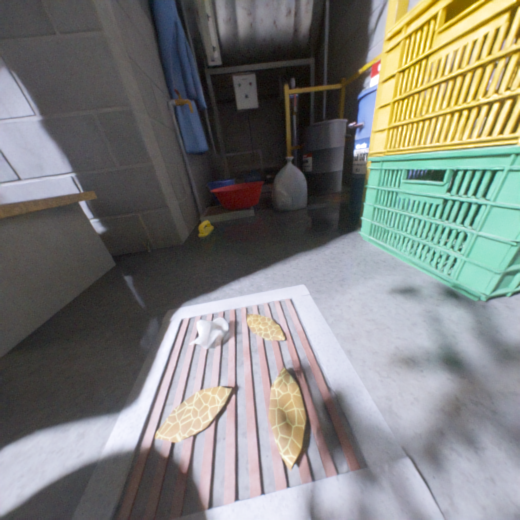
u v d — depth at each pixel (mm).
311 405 260
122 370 351
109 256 792
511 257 323
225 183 1636
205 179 2009
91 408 297
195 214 1321
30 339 460
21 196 764
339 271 553
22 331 463
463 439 215
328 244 729
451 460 202
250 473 210
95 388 326
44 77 619
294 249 728
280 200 1268
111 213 842
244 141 2892
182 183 1145
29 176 737
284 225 1018
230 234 999
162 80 1110
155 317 474
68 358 393
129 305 535
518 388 250
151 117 853
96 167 755
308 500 187
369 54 1346
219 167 3011
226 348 365
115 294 599
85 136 704
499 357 287
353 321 383
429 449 211
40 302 512
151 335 421
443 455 206
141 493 209
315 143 1502
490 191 334
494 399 243
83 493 215
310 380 292
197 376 318
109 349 400
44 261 540
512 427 218
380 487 189
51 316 533
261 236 909
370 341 339
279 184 1239
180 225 973
